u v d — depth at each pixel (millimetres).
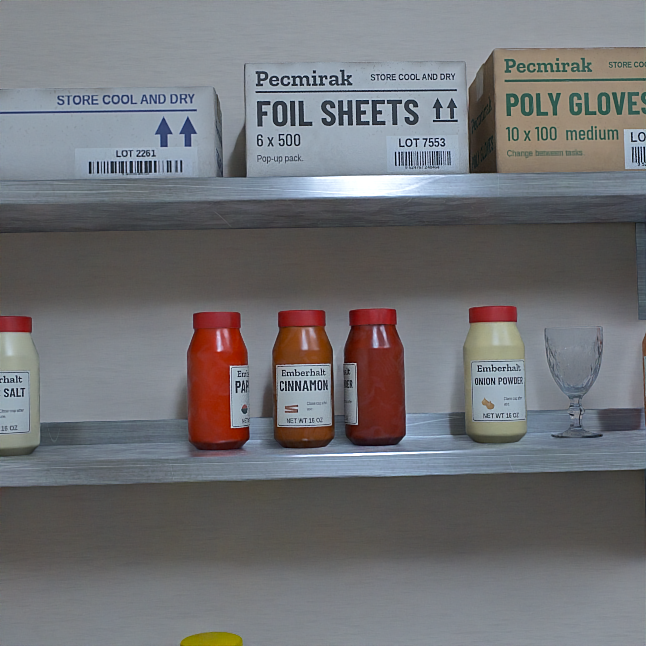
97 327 1430
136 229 1420
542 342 1456
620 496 1451
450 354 1450
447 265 1455
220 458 1180
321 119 1233
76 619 1411
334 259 1449
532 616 1438
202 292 1439
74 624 1410
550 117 1256
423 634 1430
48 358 1425
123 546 1418
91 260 1434
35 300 1428
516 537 1442
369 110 1237
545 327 1457
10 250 1430
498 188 1208
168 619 1416
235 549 1424
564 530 1445
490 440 1273
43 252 1431
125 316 1432
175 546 1421
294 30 1461
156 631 1414
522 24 1476
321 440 1261
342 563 1430
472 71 1470
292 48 1460
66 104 1225
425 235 1456
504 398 1264
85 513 1418
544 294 1460
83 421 1419
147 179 1191
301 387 1254
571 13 1480
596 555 1446
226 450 1259
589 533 1447
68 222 1338
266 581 1424
